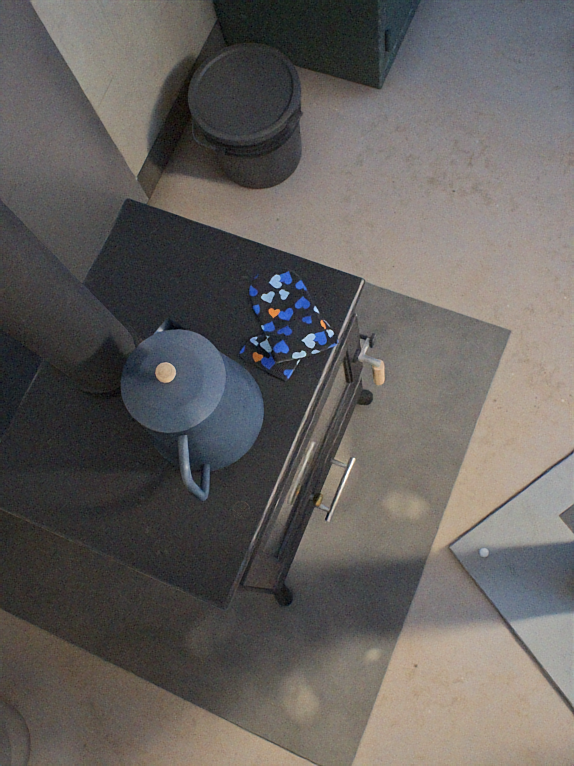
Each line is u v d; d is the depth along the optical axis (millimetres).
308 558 1656
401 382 1742
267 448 1059
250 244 1152
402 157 1911
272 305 1117
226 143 1715
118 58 1629
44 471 1090
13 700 1653
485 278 1794
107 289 1160
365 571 1634
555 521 1610
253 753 1566
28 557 1733
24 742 1584
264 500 1039
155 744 1593
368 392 1718
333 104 1978
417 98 1953
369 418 1727
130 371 922
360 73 1941
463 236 1831
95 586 1696
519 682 1542
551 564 1587
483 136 1899
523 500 1630
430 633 1589
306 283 1123
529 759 1501
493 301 1776
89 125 1558
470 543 1618
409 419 1715
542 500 1625
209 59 1765
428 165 1895
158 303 1143
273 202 1920
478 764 1509
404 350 1763
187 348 916
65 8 1415
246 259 1146
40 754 1615
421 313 1783
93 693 1638
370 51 1848
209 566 1024
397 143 1923
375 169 1911
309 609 1627
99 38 1543
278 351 1076
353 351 1254
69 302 874
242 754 1568
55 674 1658
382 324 1787
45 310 840
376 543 1648
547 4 1985
